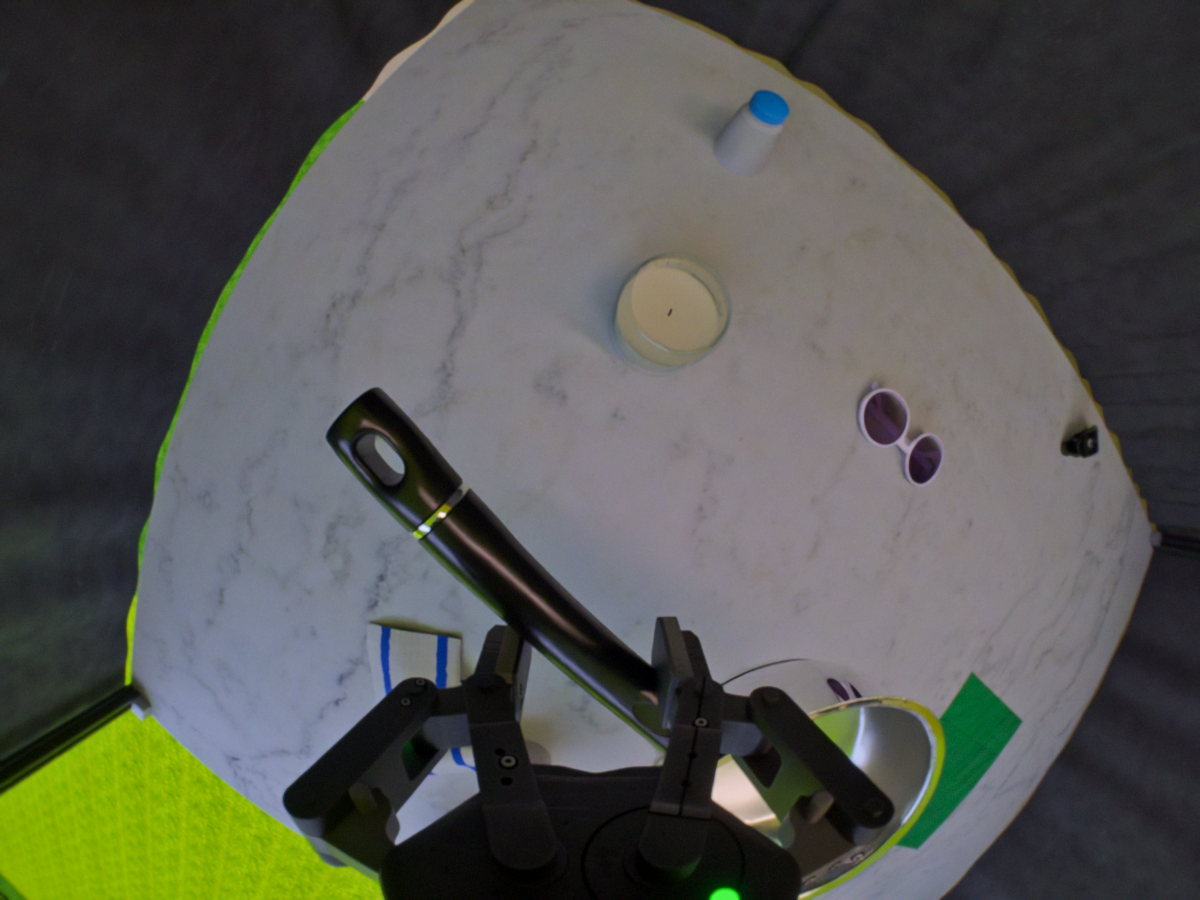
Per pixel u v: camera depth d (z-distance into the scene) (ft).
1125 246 0.779
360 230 1.401
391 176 1.393
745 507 1.475
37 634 0.806
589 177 1.414
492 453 1.447
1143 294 0.835
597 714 1.495
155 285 1.019
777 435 1.467
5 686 0.648
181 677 1.453
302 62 0.981
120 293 0.875
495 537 0.444
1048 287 1.321
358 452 0.420
